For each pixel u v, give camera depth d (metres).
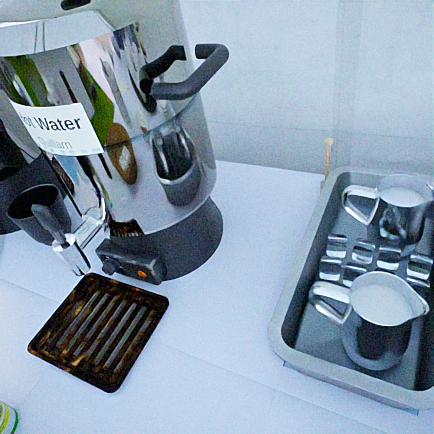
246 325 0.475
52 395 0.455
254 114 0.777
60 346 0.489
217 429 0.394
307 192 0.630
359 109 0.677
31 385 0.470
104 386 0.437
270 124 0.778
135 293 0.537
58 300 0.561
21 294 0.584
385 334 0.350
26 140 0.634
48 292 0.576
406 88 0.617
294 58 0.661
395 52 0.587
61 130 0.364
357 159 0.753
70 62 0.316
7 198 0.663
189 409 0.414
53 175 0.732
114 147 0.376
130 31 0.321
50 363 0.471
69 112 0.347
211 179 0.493
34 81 0.330
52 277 0.598
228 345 0.460
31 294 0.580
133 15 0.319
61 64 0.316
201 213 0.524
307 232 0.481
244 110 0.782
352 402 0.389
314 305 0.409
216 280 0.534
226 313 0.492
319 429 0.377
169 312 0.510
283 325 0.401
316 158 0.795
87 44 0.307
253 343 0.456
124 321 0.508
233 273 0.537
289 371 0.424
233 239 0.585
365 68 0.624
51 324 0.522
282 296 0.420
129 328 0.499
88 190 0.420
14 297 0.582
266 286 0.511
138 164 0.396
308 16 0.605
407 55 0.582
